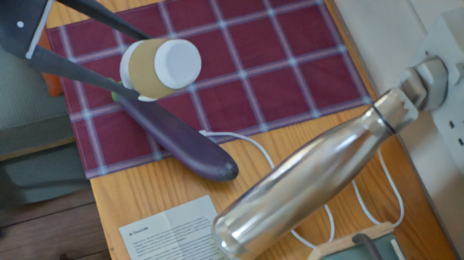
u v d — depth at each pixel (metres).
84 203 1.630
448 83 0.598
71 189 1.558
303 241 0.729
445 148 0.688
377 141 0.608
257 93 0.804
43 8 0.602
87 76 0.613
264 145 0.779
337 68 0.817
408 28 0.694
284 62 0.821
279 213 0.642
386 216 0.743
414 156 0.759
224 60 0.823
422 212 0.745
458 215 0.700
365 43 0.801
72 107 0.798
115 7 0.857
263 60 0.822
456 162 0.621
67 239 1.594
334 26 0.842
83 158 0.772
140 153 0.774
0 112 1.226
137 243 0.732
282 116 0.792
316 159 0.616
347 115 0.793
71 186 1.541
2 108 1.228
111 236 0.736
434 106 0.617
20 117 1.232
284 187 0.633
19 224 1.610
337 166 0.611
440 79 0.592
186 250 0.728
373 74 0.803
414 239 0.733
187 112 0.795
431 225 0.739
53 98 1.240
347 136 0.607
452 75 0.580
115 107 0.798
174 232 0.737
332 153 0.610
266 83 0.810
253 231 0.656
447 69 0.594
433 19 0.644
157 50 0.575
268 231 0.654
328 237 0.734
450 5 0.610
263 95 0.803
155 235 0.735
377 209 0.747
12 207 1.564
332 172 0.614
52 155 1.381
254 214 0.651
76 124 0.789
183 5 0.855
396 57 0.736
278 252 0.728
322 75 0.814
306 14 0.849
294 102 0.799
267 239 0.663
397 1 0.700
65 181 1.511
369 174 0.763
